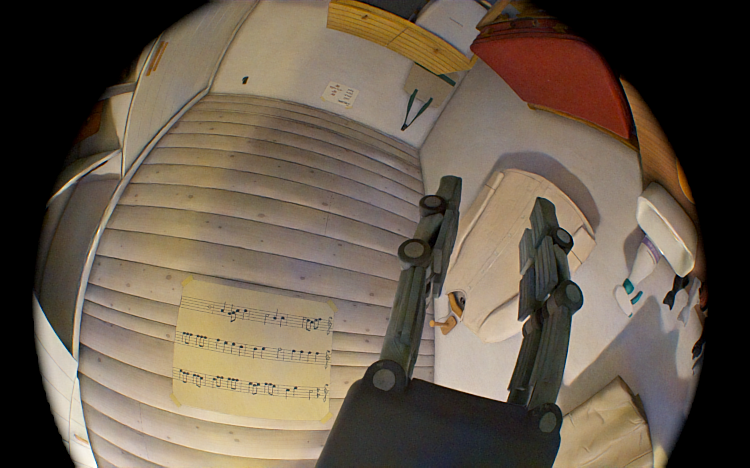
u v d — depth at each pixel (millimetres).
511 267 600
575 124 332
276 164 796
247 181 719
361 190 982
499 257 645
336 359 755
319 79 833
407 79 887
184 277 550
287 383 654
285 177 806
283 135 842
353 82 892
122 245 406
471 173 878
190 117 581
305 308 741
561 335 60
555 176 484
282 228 761
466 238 798
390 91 972
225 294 616
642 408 135
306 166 872
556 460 285
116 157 264
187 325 529
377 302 885
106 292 348
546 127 463
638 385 187
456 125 974
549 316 75
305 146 889
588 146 318
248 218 701
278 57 624
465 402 63
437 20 295
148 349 433
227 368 570
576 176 403
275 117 842
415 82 902
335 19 337
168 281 515
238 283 648
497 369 662
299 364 688
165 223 524
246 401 574
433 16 276
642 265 186
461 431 55
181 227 561
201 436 459
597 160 304
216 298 598
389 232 1002
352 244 893
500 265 641
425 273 89
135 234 445
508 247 614
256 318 653
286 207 784
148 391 396
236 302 630
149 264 480
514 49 174
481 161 816
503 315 593
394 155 1191
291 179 818
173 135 533
